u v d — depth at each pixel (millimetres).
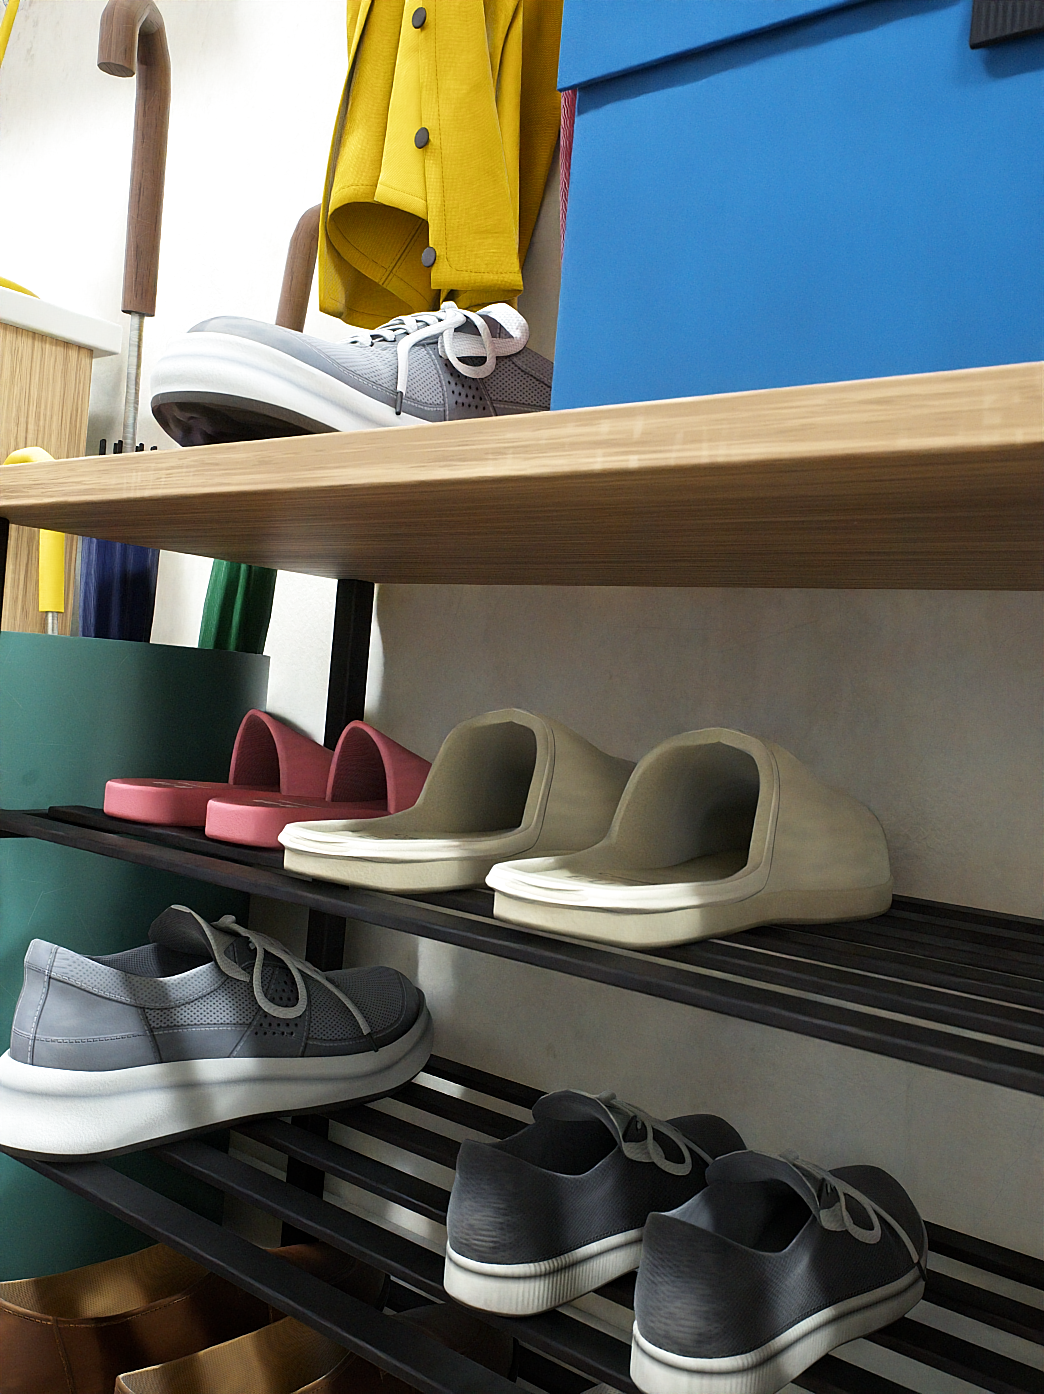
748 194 418
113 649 799
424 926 450
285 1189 589
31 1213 798
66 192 1215
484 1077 787
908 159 383
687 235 432
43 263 1235
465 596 863
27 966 621
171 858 549
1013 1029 372
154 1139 627
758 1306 436
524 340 649
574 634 803
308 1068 696
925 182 379
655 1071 748
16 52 1288
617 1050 766
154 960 696
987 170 368
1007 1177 619
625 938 427
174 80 1111
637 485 414
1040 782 618
